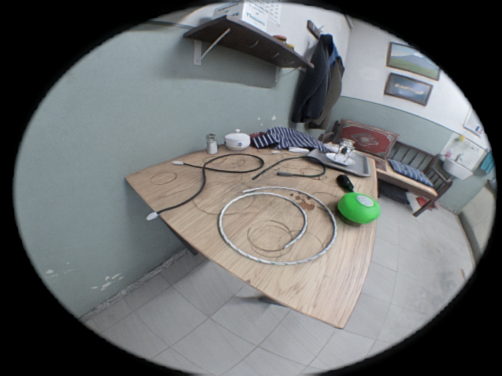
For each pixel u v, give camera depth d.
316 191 0.336
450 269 0.585
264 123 0.744
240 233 0.224
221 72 0.373
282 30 0.360
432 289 0.498
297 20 0.338
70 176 0.222
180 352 0.302
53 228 0.205
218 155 0.483
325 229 0.239
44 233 0.180
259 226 0.239
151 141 0.363
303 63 0.432
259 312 0.554
